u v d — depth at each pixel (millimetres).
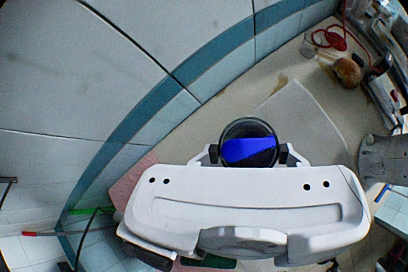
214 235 67
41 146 151
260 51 331
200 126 404
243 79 376
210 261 285
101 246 695
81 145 233
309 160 304
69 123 174
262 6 186
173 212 97
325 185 79
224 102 388
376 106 223
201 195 103
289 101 332
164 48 186
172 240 76
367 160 214
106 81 171
